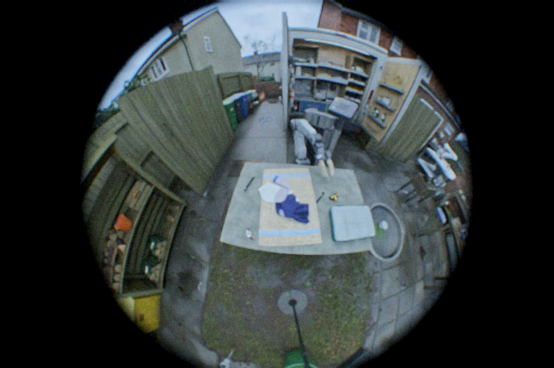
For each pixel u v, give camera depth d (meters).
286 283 0.920
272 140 2.307
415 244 0.824
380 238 0.556
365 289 0.729
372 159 1.926
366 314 0.522
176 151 0.933
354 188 0.631
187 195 1.605
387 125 1.020
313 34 0.587
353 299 0.693
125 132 0.521
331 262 1.004
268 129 2.627
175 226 1.187
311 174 0.708
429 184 0.852
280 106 3.890
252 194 0.644
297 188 0.647
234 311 0.707
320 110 1.895
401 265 0.742
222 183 1.703
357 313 0.566
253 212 0.581
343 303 0.687
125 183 0.619
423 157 2.194
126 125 0.500
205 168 1.536
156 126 0.589
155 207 1.149
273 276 0.971
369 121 1.427
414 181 1.090
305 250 0.460
